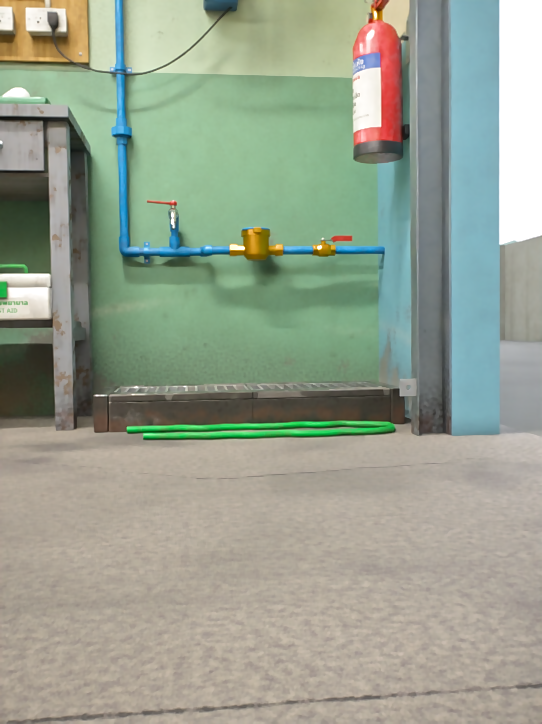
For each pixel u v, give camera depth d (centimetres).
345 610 67.6
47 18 219.9
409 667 56.1
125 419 189.7
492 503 107.8
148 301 235.3
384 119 197.9
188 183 235.1
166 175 234.2
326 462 142.7
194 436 174.5
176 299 236.3
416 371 175.6
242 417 193.1
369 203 242.0
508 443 163.1
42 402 232.9
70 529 96.6
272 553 85.1
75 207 224.2
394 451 154.5
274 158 237.8
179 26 232.7
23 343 231.5
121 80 226.9
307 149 238.9
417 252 173.4
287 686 53.3
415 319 175.7
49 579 77.1
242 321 239.0
